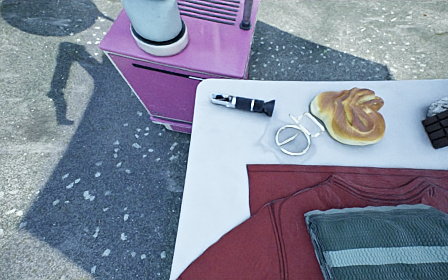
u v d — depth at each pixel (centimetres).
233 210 33.5
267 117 42.9
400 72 152.8
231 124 41.6
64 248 93.2
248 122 42.0
